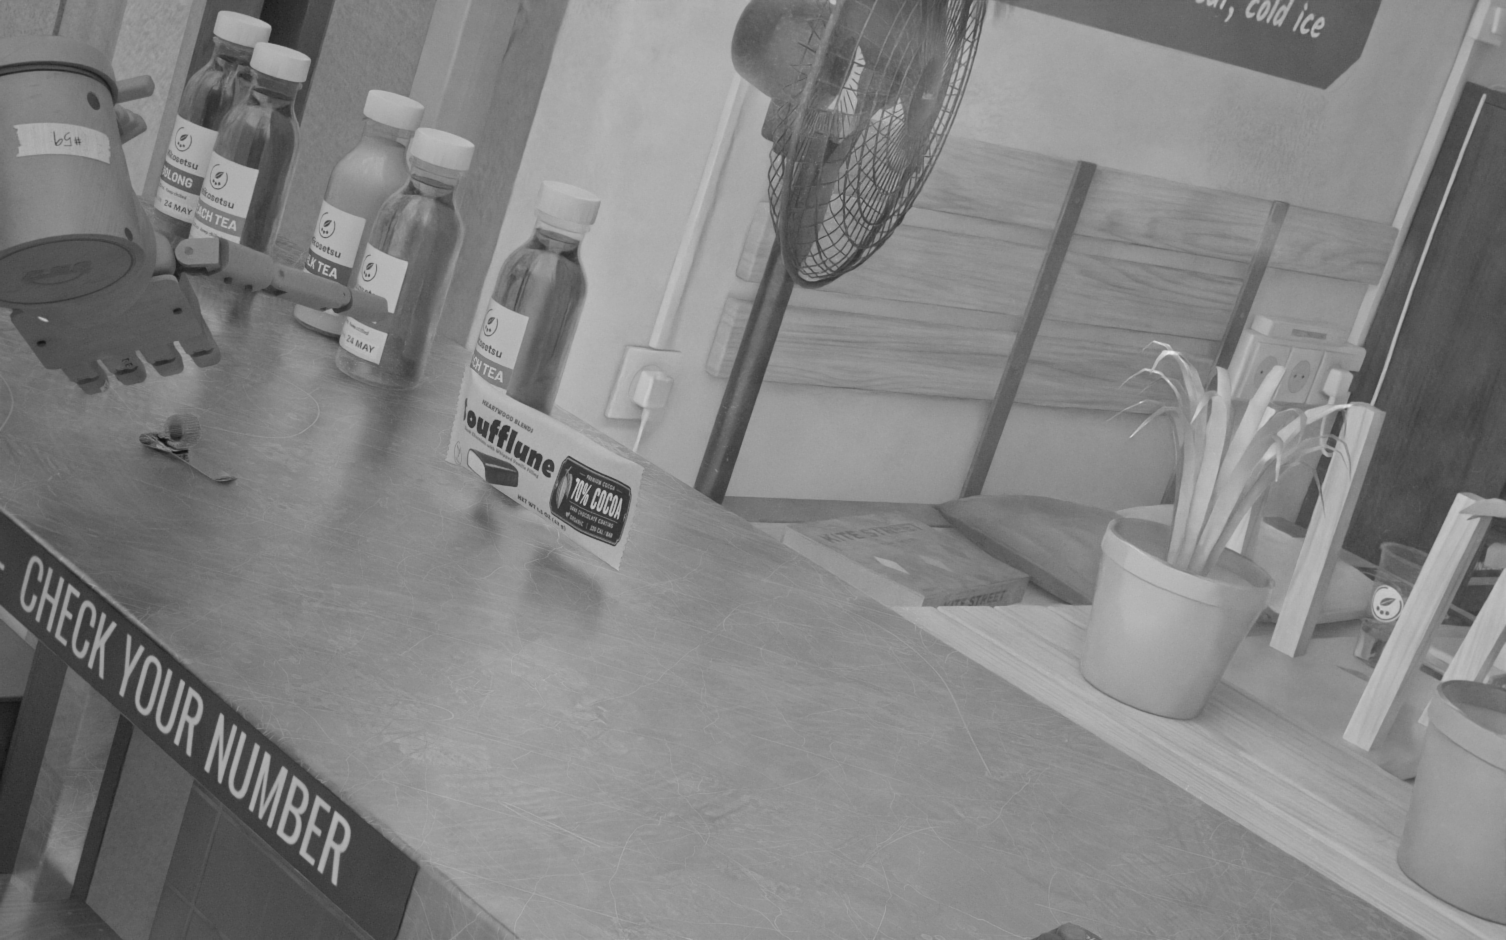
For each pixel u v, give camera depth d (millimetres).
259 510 1374
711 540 1589
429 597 1329
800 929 1086
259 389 1587
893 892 1156
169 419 1407
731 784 1217
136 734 2337
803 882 1134
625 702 1275
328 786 1077
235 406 1538
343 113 2220
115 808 2355
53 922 2084
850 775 1279
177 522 1316
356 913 1060
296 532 1359
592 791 1156
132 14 2375
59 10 2462
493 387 1535
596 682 1289
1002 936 1148
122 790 2352
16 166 1083
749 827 1174
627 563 1490
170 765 2379
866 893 1145
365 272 1665
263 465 1448
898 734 1359
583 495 1477
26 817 2311
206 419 1495
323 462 1489
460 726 1179
